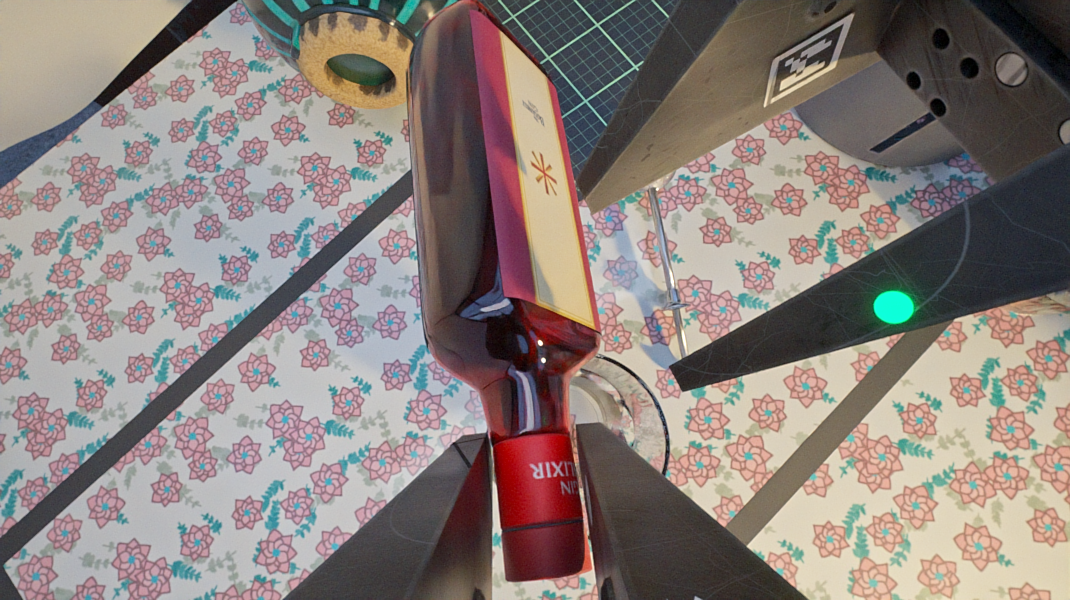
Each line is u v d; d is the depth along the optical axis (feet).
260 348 1.144
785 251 1.117
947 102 0.308
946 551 0.978
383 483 1.067
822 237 1.118
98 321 1.180
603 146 0.363
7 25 1.077
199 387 1.133
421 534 0.206
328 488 1.072
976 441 1.015
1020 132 0.270
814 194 1.139
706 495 1.025
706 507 1.020
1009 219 0.182
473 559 0.269
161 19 1.322
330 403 1.109
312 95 1.269
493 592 1.012
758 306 1.096
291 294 1.165
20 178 1.271
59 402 1.146
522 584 1.012
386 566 0.181
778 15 0.277
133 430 1.122
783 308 0.261
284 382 1.124
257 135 1.255
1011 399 1.027
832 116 1.084
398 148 1.225
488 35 0.488
